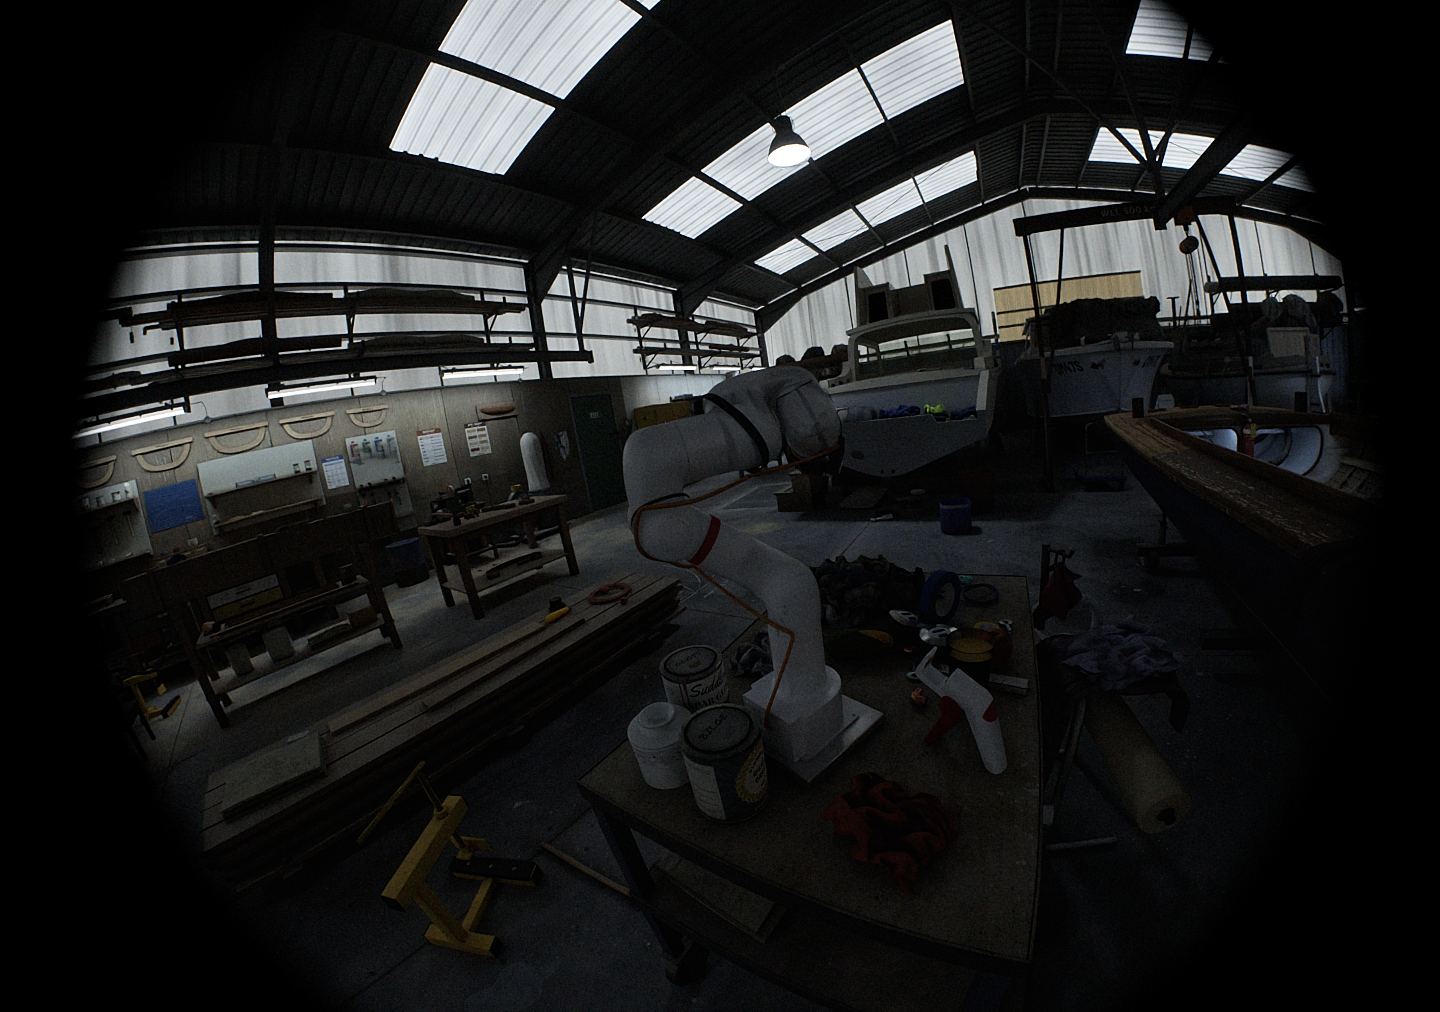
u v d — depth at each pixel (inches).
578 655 79.55
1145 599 73.39
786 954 20.26
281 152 86.98
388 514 114.69
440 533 123.60
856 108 196.97
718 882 24.70
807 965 19.30
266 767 39.45
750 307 502.73
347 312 157.79
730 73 149.26
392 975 25.80
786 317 496.42
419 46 88.72
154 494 95.24
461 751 59.43
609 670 89.99
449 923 30.21
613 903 38.02
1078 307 216.82
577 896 38.89
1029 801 16.58
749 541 26.65
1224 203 99.38
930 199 328.16
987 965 10.50
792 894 15.10
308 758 42.77
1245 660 46.18
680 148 200.98
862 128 216.91
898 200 320.25
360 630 105.55
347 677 94.12
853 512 187.80
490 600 144.92
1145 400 181.79
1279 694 36.77
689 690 25.47
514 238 227.58
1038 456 243.11
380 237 172.66
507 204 195.84
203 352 100.67
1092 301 209.33
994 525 138.80
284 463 142.14
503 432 238.80
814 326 481.55
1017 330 366.04
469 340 207.98
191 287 103.71
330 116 95.80
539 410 259.57
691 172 216.80
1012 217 338.80
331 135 103.60
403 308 178.27
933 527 148.99
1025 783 17.67
